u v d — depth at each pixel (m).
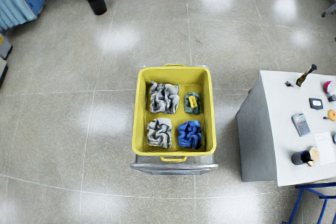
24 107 2.028
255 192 1.576
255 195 1.565
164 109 1.063
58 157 1.773
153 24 2.425
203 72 1.060
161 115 1.114
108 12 2.596
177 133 1.068
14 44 2.537
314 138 1.014
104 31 2.429
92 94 2.043
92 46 2.331
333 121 1.047
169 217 1.534
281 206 1.500
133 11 2.563
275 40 2.265
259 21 2.411
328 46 2.237
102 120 1.917
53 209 1.559
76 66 2.216
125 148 1.795
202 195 1.599
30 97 2.080
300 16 2.486
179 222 1.513
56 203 1.585
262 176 1.190
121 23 2.471
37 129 1.904
